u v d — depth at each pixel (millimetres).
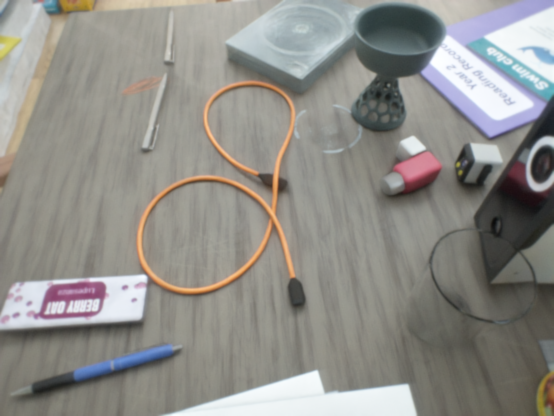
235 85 534
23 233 413
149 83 546
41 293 360
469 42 574
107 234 410
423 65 403
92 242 405
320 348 340
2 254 399
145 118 507
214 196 434
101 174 456
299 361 335
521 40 567
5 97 1542
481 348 337
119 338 349
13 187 448
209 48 589
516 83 521
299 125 493
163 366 335
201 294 371
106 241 405
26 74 1706
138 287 361
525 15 608
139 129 496
